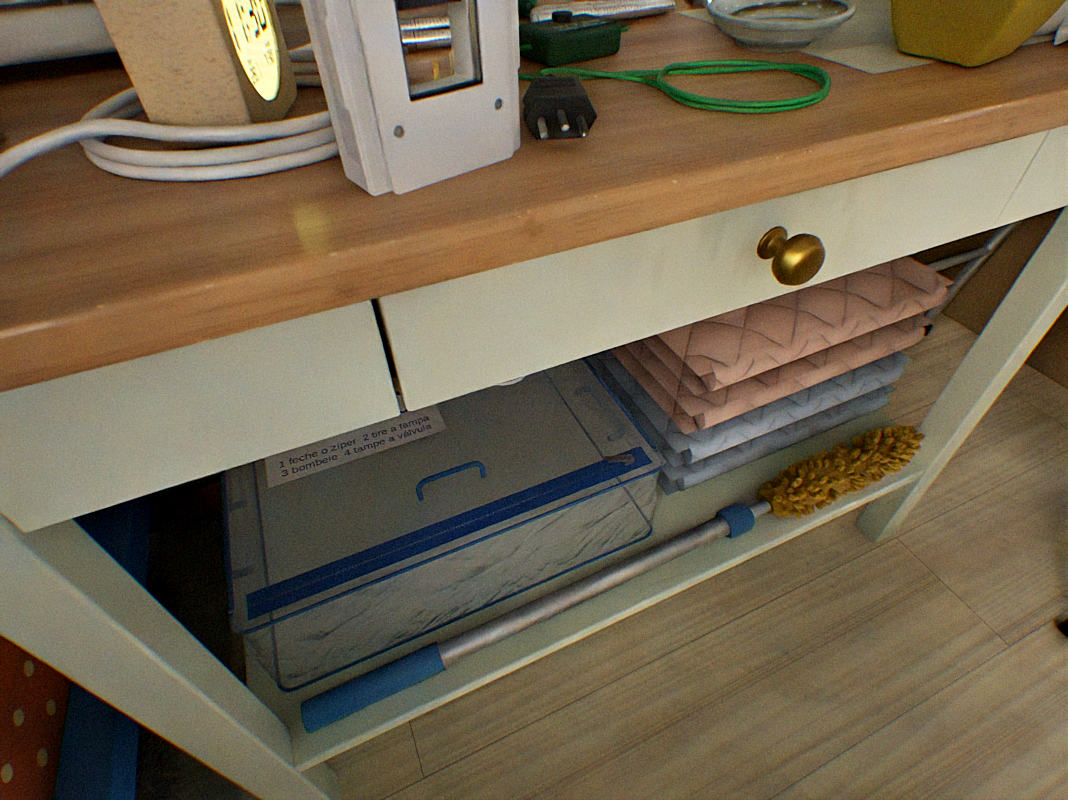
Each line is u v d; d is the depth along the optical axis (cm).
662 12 47.7
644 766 70.4
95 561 31.9
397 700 58.7
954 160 37.8
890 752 71.1
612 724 73.8
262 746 48.4
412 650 62.3
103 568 32.5
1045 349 118.7
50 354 18.7
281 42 31.3
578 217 24.0
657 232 30.9
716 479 78.5
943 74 35.2
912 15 35.8
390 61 20.9
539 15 43.0
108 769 44.9
